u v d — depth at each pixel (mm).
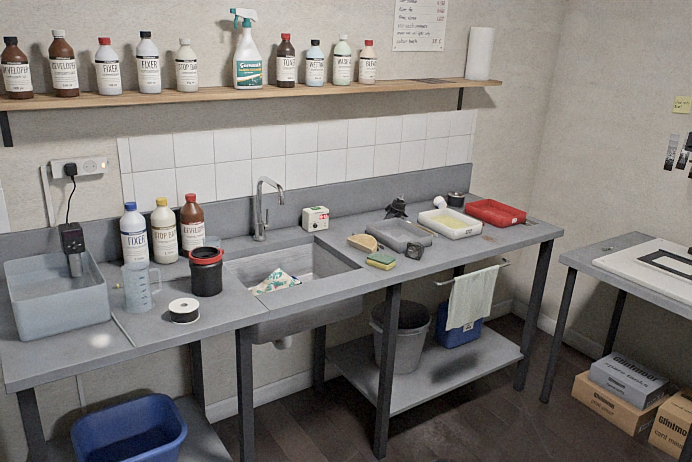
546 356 3139
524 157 3146
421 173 2711
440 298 3160
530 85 2966
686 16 2440
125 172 1940
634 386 2571
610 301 2997
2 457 2050
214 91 1898
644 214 2755
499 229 2461
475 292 2194
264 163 2231
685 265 2342
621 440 2535
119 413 2074
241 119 2118
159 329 1599
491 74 2776
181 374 2362
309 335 2695
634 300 2880
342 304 2024
